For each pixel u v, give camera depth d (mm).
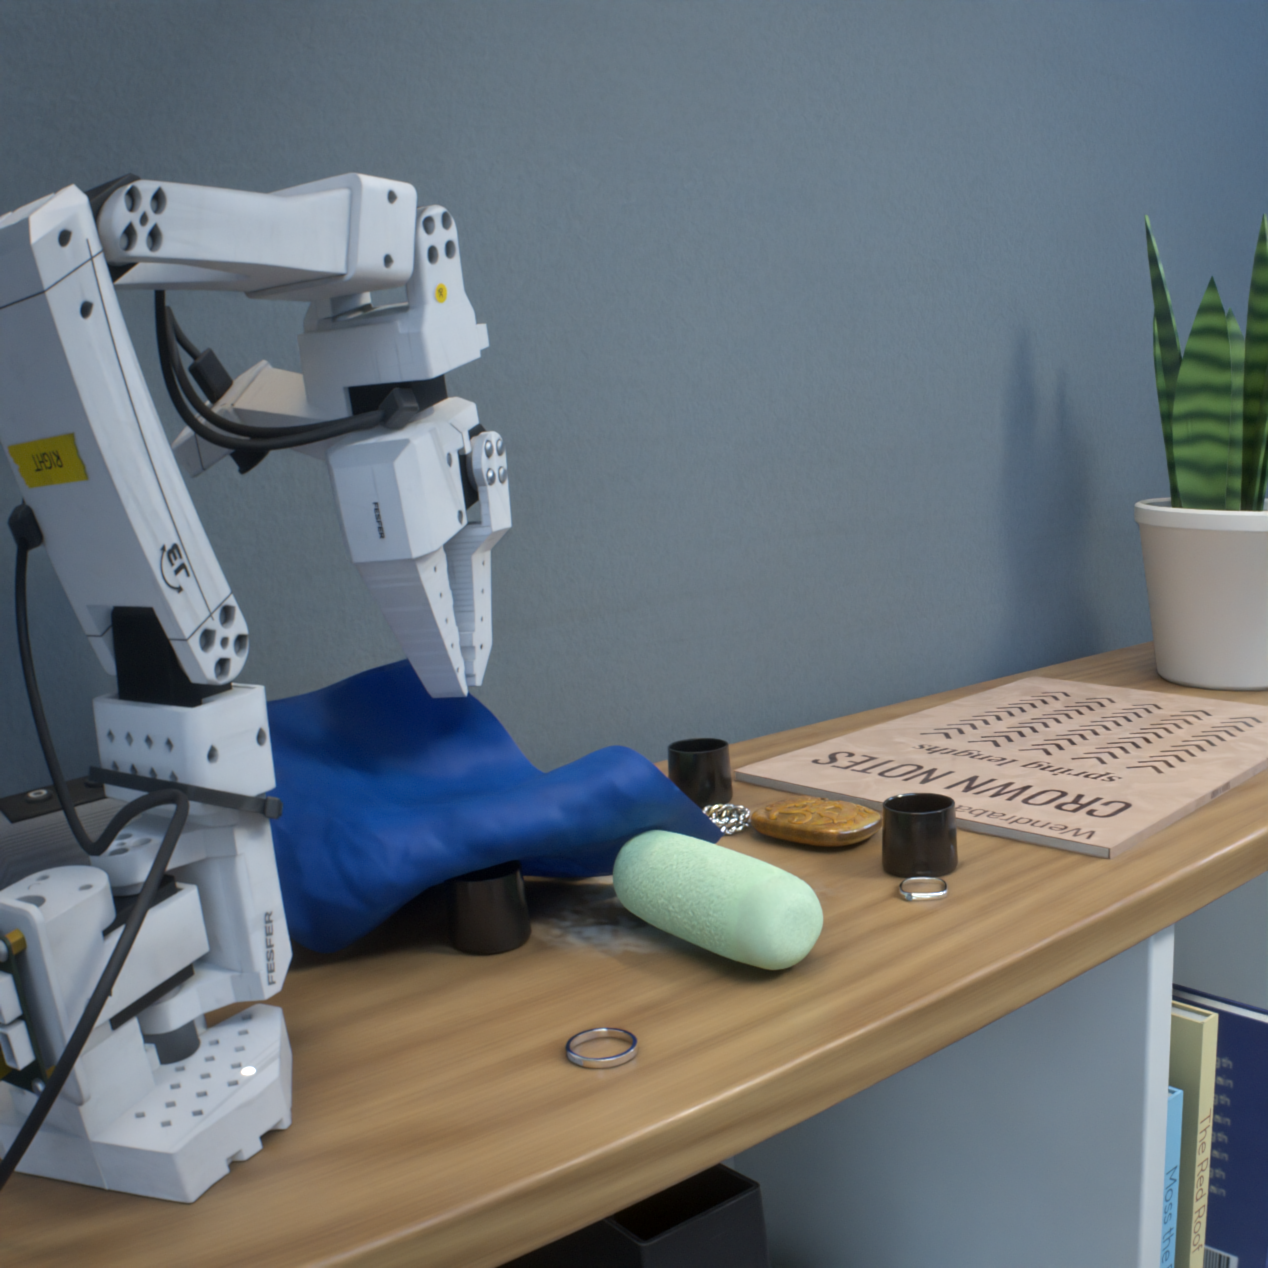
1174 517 834
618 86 613
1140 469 1035
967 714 765
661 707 698
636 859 443
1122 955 538
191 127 432
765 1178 720
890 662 838
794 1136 695
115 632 296
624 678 676
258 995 319
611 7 599
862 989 413
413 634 419
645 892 435
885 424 807
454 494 414
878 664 830
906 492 830
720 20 656
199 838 305
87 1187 244
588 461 640
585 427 635
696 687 716
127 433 258
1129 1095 547
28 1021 223
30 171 370
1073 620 989
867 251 773
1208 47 1041
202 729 293
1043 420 931
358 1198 272
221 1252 237
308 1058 337
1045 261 909
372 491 384
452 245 389
